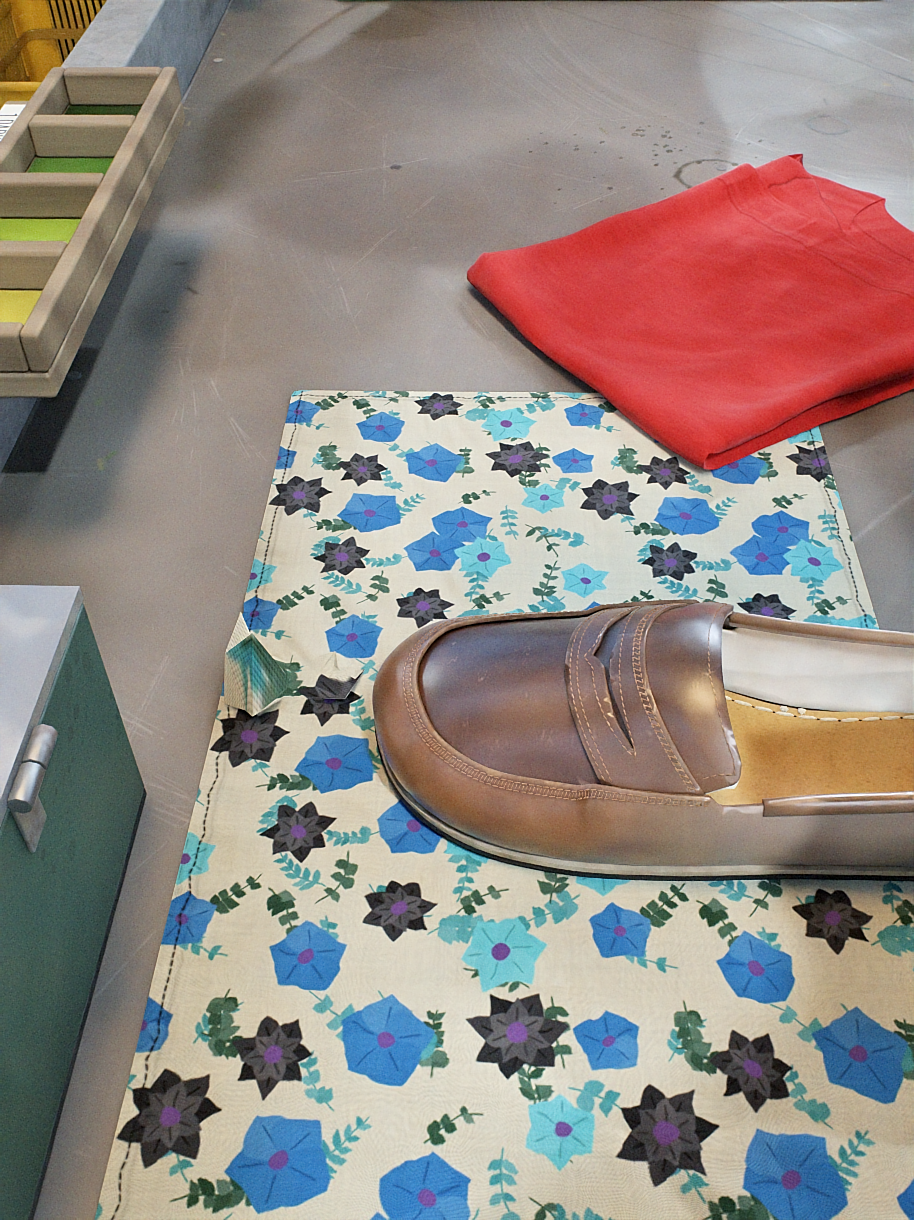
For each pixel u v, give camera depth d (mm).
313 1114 342
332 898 391
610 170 767
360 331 636
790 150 784
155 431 575
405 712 410
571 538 515
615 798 373
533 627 424
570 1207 323
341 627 479
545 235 708
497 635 423
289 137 809
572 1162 331
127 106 644
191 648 473
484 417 578
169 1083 349
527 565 503
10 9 1857
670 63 892
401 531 520
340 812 415
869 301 633
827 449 559
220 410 587
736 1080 347
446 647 425
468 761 392
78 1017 355
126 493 542
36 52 1943
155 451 564
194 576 503
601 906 388
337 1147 335
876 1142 334
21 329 458
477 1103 343
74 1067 353
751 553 507
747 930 381
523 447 561
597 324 628
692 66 887
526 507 530
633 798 371
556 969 372
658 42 922
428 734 401
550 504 531
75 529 525
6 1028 302
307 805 418
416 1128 338
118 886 392
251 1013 364
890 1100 342
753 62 891
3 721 314
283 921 386
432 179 761
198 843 407
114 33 757
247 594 493
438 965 374
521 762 388
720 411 553
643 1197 325
